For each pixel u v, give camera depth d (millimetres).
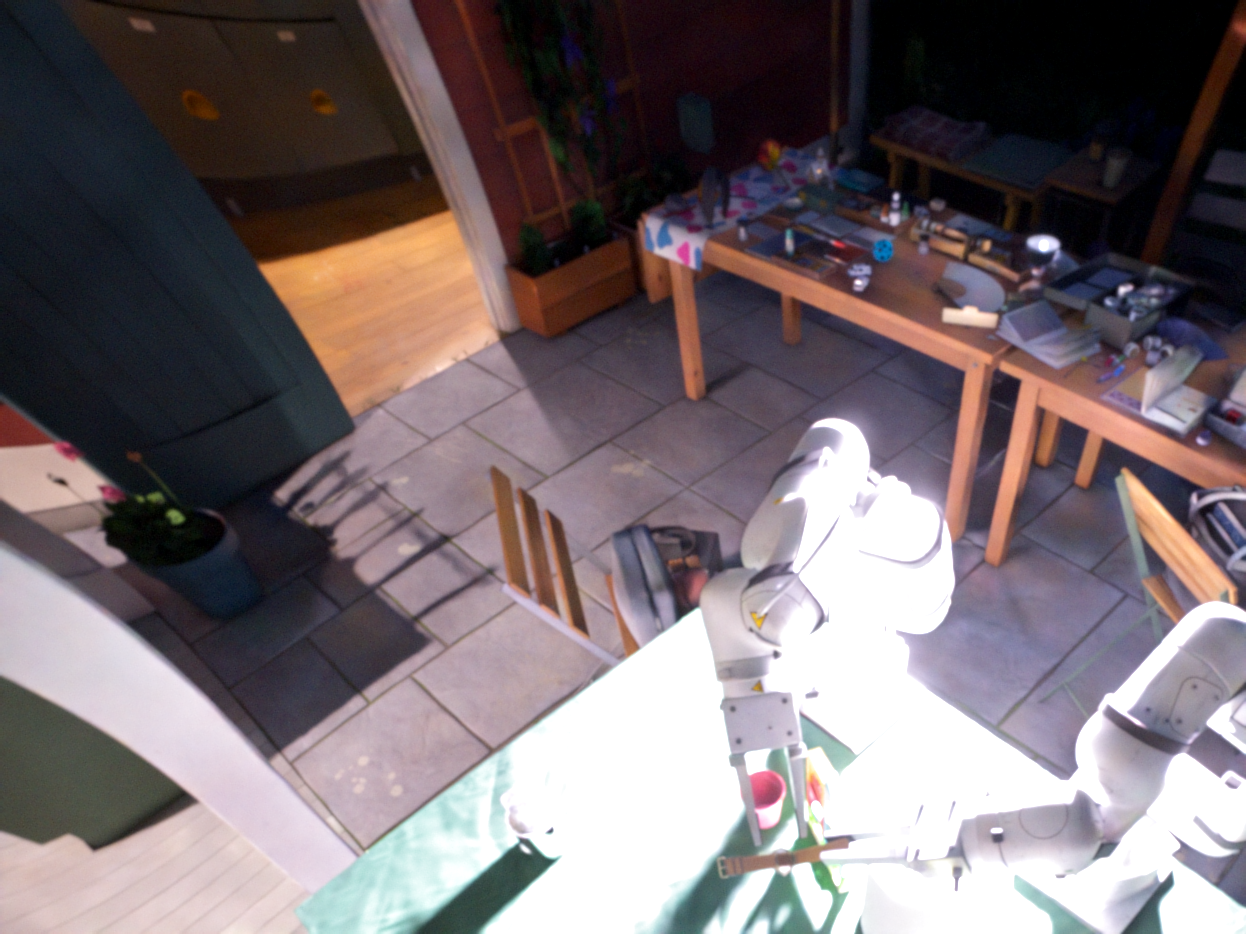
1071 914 1181
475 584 2799
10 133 2518
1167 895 1200
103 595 2643
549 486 3063
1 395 2598
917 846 791
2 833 2297
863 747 1325
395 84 4230
